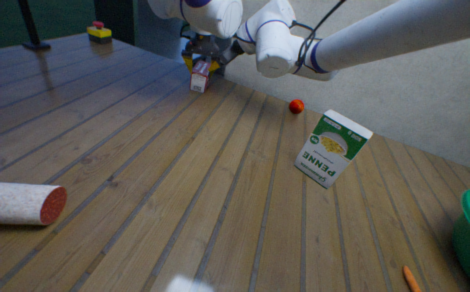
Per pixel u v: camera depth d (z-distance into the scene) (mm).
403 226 576
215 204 483
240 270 390
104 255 355
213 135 674
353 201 602
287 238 463
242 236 441
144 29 2075
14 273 311
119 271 344
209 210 468
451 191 767
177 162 551
